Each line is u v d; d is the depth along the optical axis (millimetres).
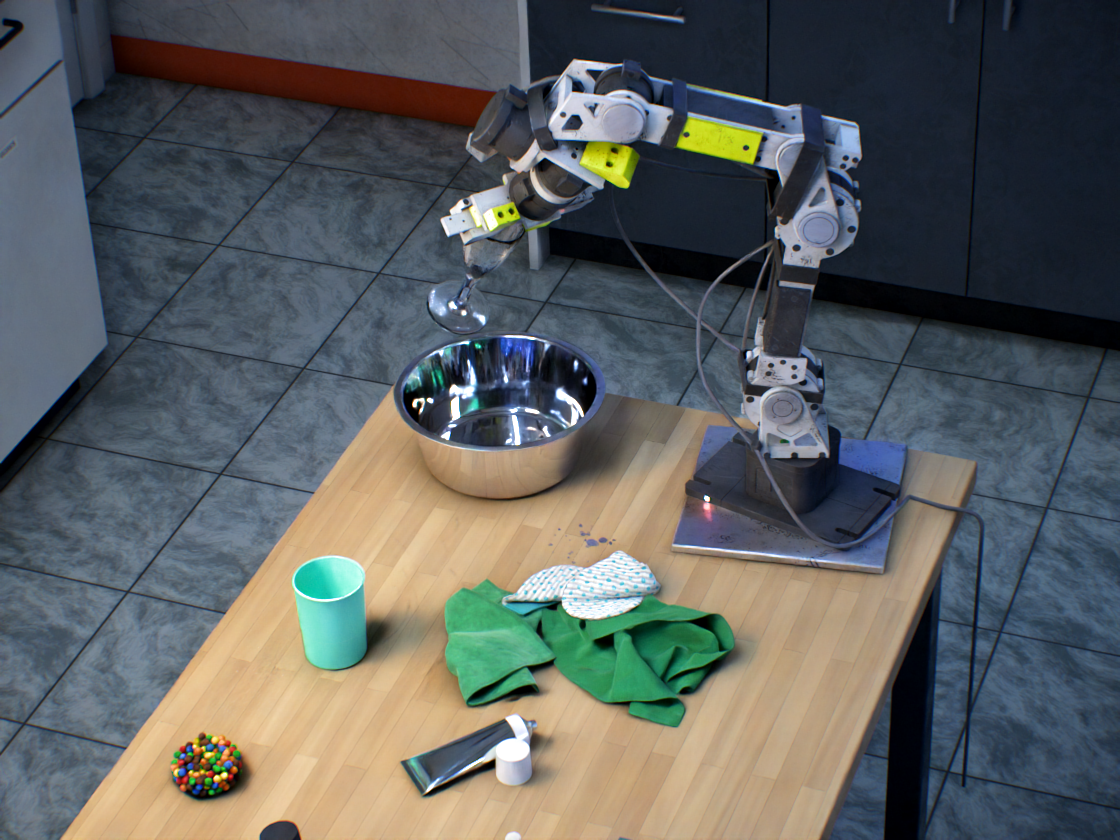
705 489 3062
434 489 3114
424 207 5341
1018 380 4790
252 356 4932
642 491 3098
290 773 2733
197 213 5352
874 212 4802
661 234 4991
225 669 2867
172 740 2779
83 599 4375
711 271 5072
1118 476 4551
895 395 4765
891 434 4670
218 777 2693
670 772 2715
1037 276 4757
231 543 4482
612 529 3042
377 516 3076
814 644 2869
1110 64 4480
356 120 5637
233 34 5684
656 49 4774
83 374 4903
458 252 5200
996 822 3889
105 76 5811
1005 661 4176
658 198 4949
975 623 3134
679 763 2726
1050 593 4306
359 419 4760
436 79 5565
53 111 4460
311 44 5627
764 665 2844
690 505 3055
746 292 5052
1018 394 4755
